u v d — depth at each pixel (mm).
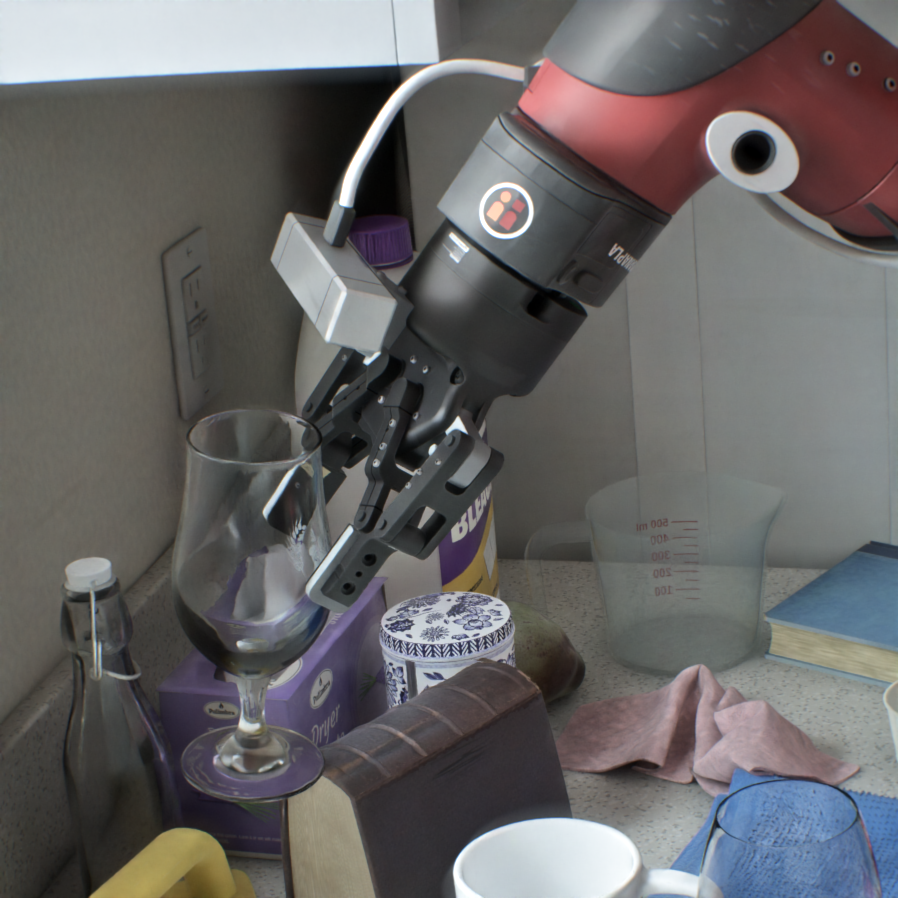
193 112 1533
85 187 1380
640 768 1396
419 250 1655
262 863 1334
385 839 1207
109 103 1406
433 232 1646
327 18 1011
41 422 1340
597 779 1395
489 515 1572
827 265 1579
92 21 1040
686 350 1631
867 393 1609
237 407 1635
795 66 960
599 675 1525
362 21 1007
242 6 1019
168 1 1027
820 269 1581
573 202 948
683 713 1428
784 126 974
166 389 1514
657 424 1660
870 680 1479
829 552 1666
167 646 1481
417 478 993
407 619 1354
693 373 1637
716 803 1328
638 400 1656
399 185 1783
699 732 1388
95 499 1416
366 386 1048
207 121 1558
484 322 992
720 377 1634
